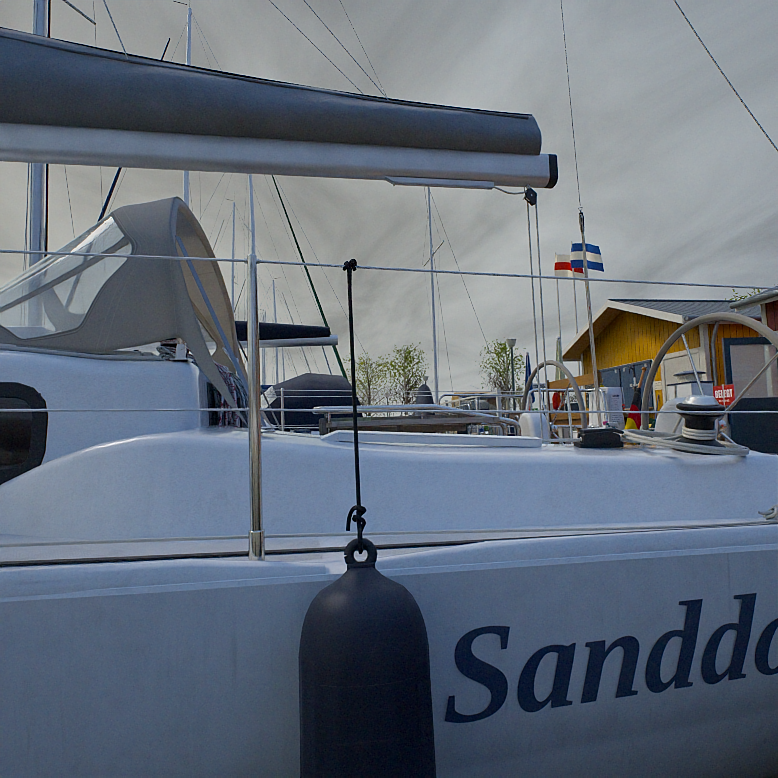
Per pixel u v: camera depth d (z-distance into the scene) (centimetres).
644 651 118.5
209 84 262.1
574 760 118.4
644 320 1312.4
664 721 122.1
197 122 263.1
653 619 118.8
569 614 114.7
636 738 121.2
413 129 280.1
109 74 255.0
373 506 141.2
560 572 114.8
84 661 95.9
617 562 117.6
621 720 119.1
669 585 119.8
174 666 98.6
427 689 89.9
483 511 144.6
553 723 115.3
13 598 94.7
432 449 157.2
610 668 116.9
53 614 95.5
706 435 168.1
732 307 992.6
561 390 472.2
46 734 94.5
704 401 167.8
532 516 146.0
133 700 97.1
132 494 135.5
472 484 147.4
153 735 97.7
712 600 122.0
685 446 157.8
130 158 263.5
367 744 82.0
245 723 101.1
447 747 110.2
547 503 148.2
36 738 94.2
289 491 139.9
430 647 108.4
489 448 163.1
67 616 95.9
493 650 111.1
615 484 153.6
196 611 99.9
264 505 137.8
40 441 154.7
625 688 117.9
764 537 126.6
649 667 118.7
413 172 287.8
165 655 98.4
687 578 120.9
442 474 147.3
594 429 172.4
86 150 259.4
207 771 100.1
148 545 126.5
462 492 146.0
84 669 95.9
